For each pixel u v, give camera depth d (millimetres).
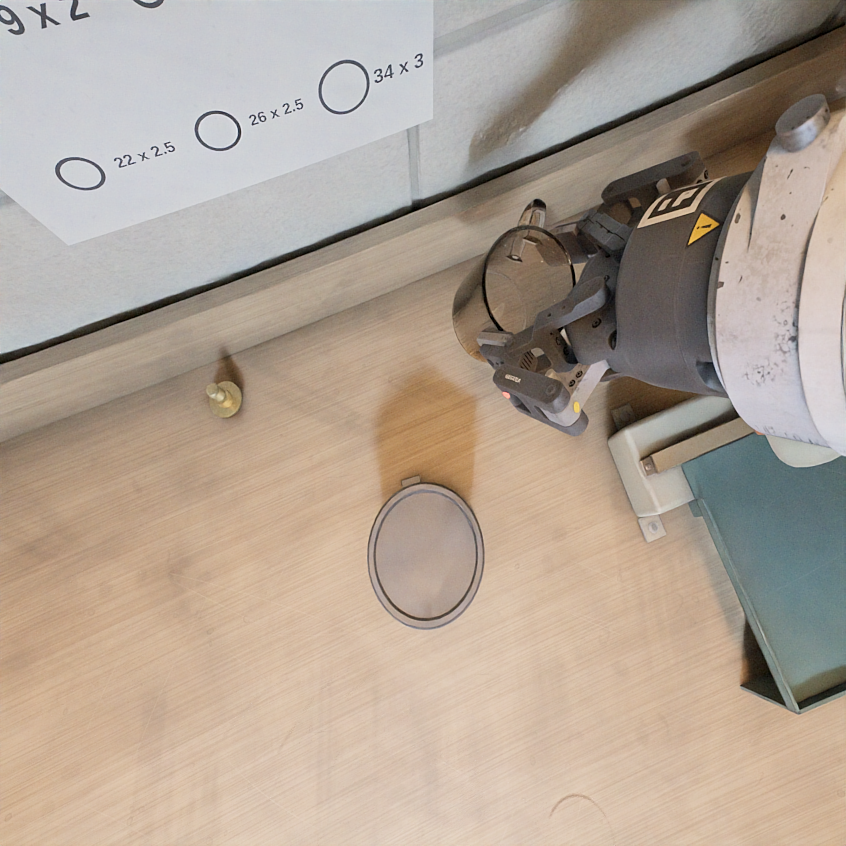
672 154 559
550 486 522
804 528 451
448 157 461
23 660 491
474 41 371
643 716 479
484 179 511
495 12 357
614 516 516
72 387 493
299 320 543
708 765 471
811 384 151
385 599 419
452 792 466
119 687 486
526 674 486
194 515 518
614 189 297
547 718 478
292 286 483
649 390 543
